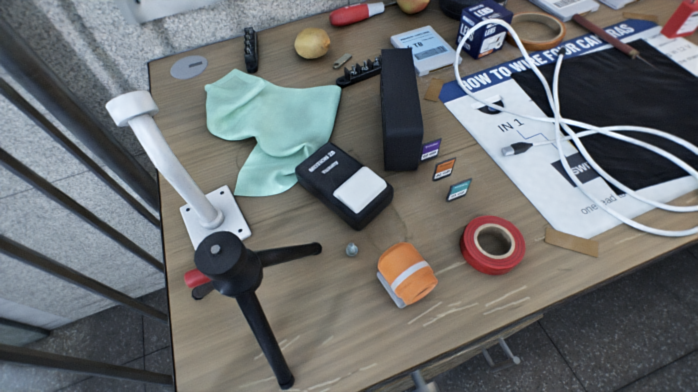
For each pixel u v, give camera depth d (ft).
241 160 1.402
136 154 2.368
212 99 1.510
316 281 1.091
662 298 3.434
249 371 0.960
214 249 0.697
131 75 1.941
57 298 3.335
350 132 1.443
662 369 3.099
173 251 1.191
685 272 3.558
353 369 0.943
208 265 0.694
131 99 0.856
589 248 1.079
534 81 1.522
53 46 1.695
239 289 0.767
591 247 1.080
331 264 1.119
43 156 2.130
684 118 1.339
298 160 1.357
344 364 0.952
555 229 1.127
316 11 2.041
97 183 2.439
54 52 1.717
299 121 1.463
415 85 1.231
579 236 1.105
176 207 1.295
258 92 1.519
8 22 1.560
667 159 1.239
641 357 3.164
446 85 1.557
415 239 1.146
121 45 1.802
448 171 1.204
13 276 2.870
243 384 0.943
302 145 1.311
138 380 1.590
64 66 1.782
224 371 0.965
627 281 3.552
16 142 2.001
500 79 1.551
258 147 1.429
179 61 1.823
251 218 1.242
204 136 1.497
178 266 1.158
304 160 1.252
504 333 1.468
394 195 1.250
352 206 1.100
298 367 0.956
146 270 3.514
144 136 0.895
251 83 1.624
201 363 0.981
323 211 1.235
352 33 1.851
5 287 2.941
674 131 1.307
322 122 1.431
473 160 1.311
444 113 1.462
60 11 1.597
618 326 3.323
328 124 1.416
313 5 2.006
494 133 1.375
